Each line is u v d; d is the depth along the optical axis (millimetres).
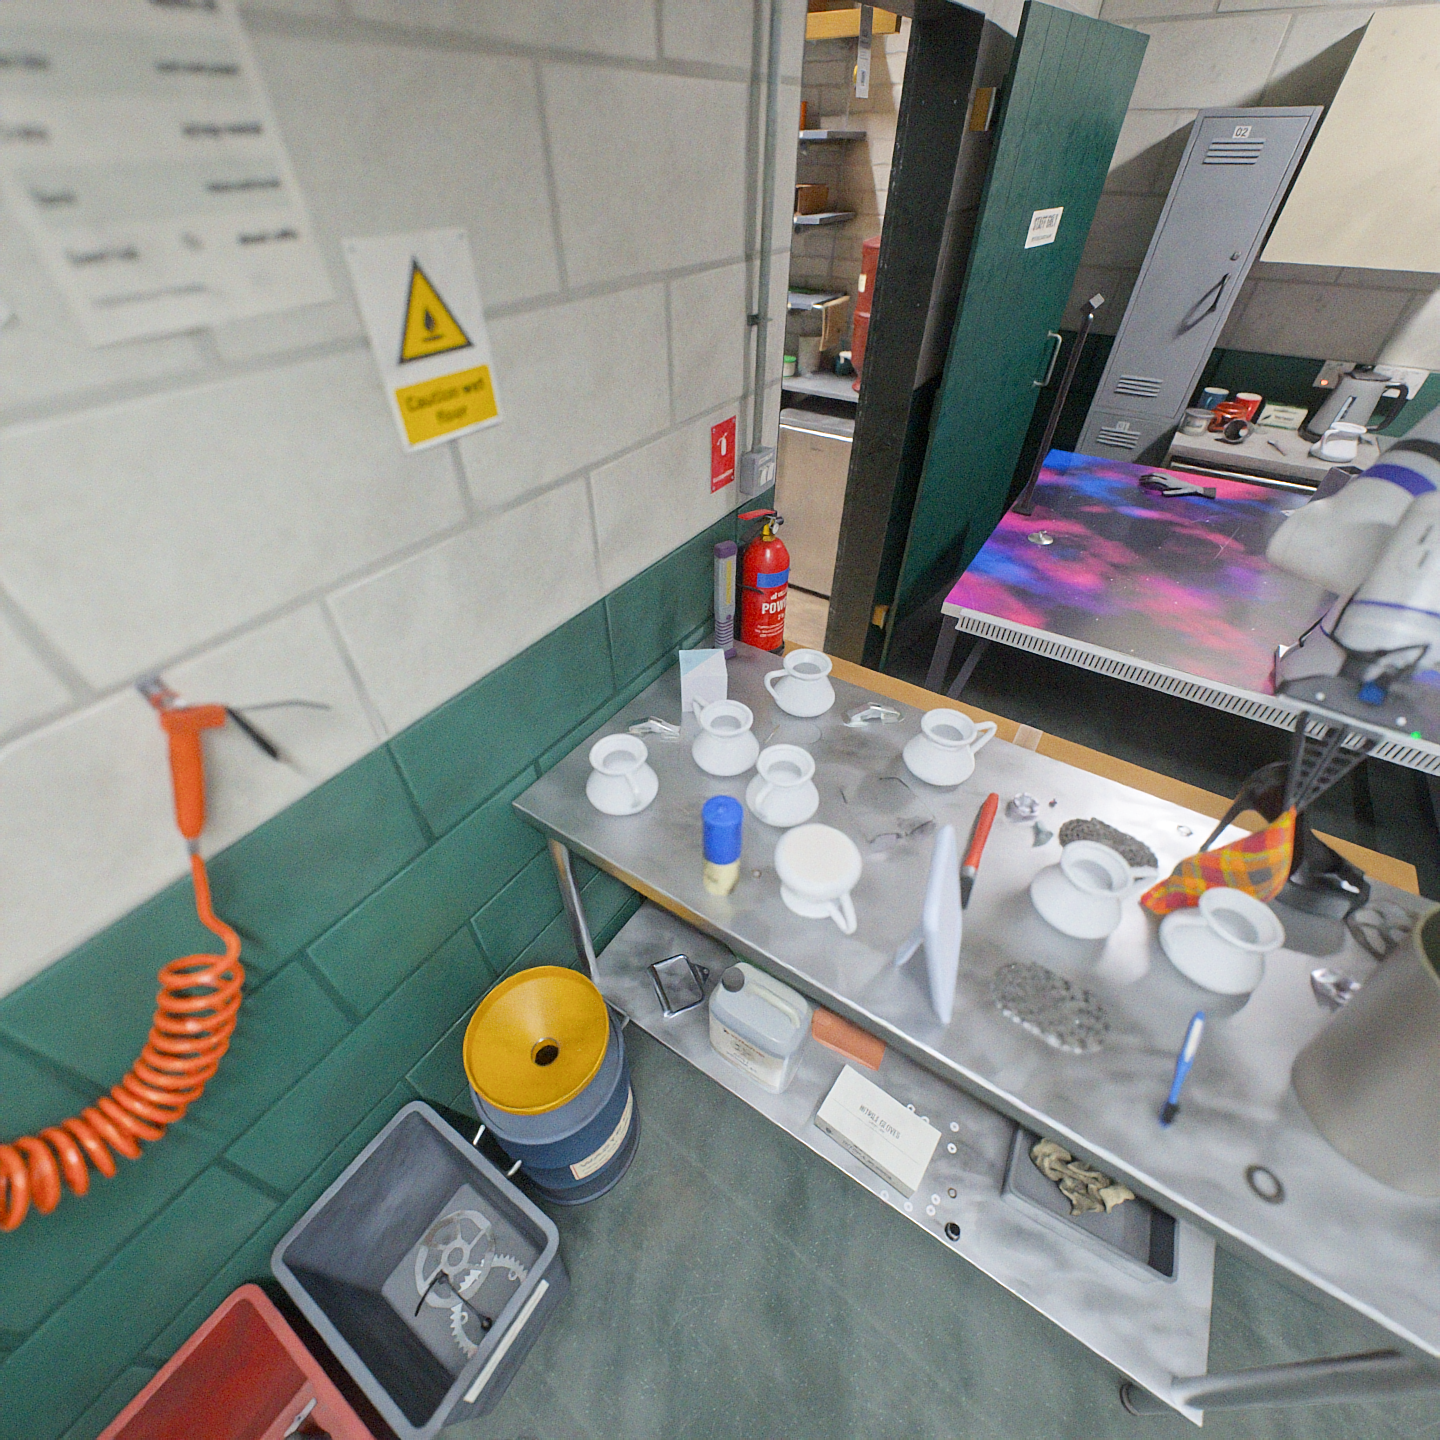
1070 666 2875
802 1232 1388
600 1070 1227
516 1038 1218
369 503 740
